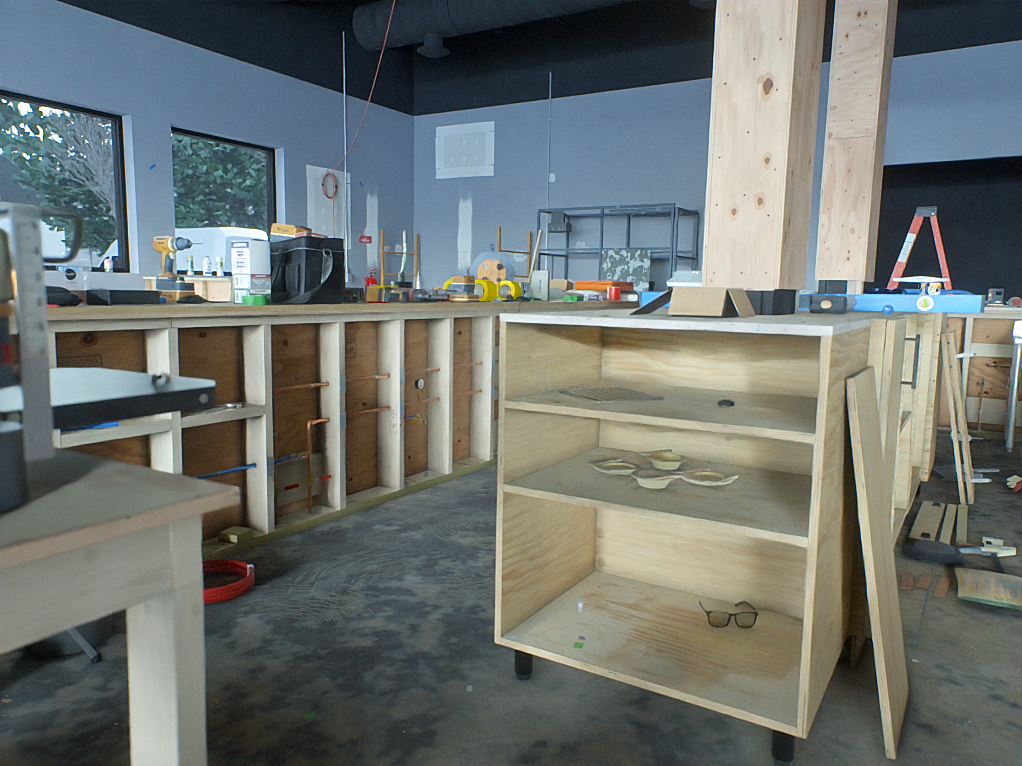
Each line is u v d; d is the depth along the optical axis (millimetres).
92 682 2006
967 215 9059
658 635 2045
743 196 2190
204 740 911
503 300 4576
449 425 4084
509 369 1946
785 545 2177
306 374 3372
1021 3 7087
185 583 870
